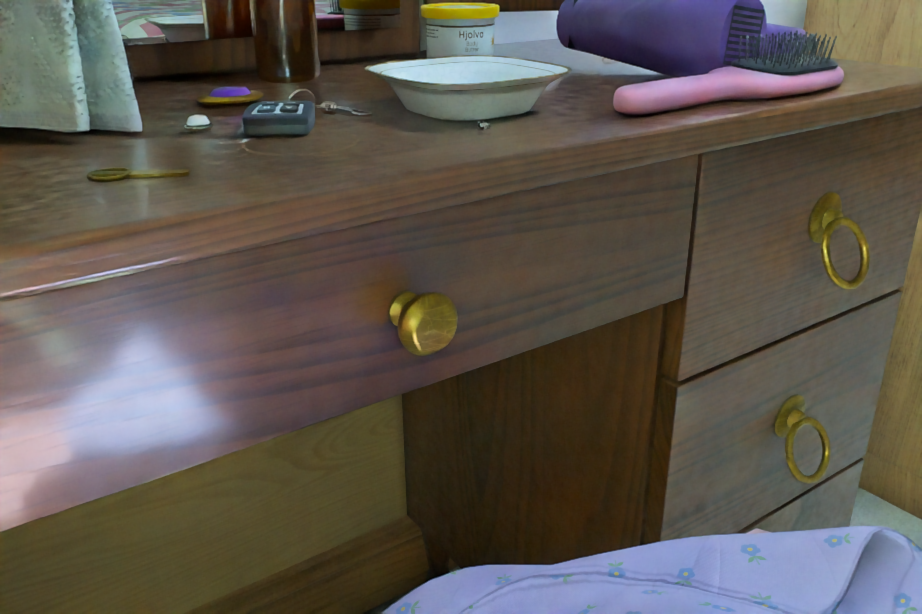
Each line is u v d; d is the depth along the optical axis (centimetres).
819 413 75.8
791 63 59.9
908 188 71.7
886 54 114.3
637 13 66.6
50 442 35.0
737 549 37.9
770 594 35.1
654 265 54.8
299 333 40.4
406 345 41.2
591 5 71.3
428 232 43.0
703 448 65.9
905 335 121.7
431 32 72.2
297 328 40.3
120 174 39.4
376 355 43.6
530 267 48.1
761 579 36.0
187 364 37.5
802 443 75.8
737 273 60.7
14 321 32.6
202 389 38.3
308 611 103.9
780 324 66.6
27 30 45.7
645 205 52.3
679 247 55.7
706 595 35.1
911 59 111.7
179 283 36.0
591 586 37.4
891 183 69.7
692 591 35.7
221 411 39.3
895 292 77.3
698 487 67.5
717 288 59.8
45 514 35.9
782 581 35.6
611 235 51.3
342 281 40.9
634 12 66.9
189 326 36.9
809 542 37.0
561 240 48.9
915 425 123.8
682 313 58.8
